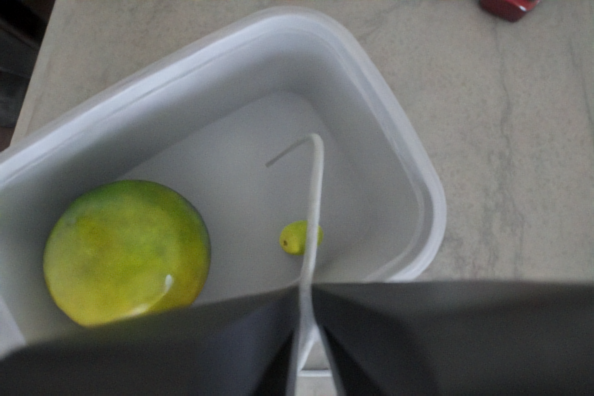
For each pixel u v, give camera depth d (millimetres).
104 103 121
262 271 186
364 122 141
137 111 134
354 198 188
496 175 190
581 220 190
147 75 121
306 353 92
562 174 191
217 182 187
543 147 192
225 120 189
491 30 194
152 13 191
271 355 53
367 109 132
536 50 194
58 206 166
